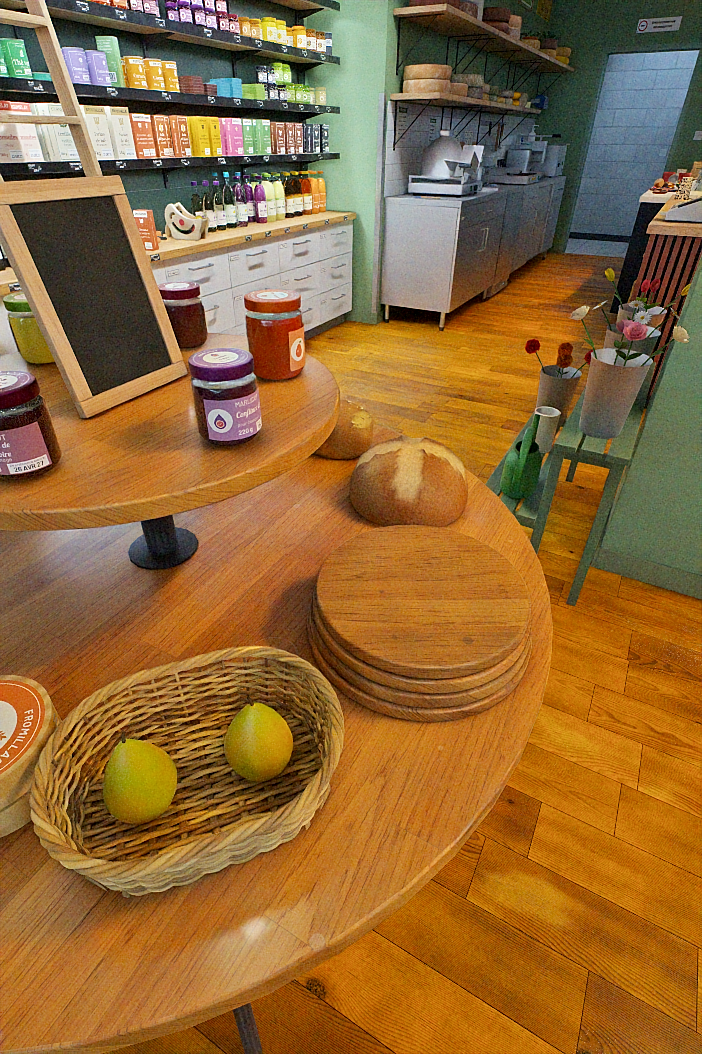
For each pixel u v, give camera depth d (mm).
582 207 8242
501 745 541
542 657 633
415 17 3488
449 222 3904
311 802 433
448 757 530
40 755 444
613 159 7777
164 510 474
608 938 1048
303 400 637
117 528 838
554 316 4742
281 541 813
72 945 405
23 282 523
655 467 1686
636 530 1819
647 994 979
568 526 2165
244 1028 839
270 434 564
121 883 398
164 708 535
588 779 1308
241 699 565
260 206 3465
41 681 602
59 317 556
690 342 1474
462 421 2967
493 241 4705
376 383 3423
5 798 448
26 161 2151
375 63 3565
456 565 656
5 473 471
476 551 678
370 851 460
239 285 3238
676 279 2712
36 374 704
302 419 594
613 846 1184
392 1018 951
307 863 452
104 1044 369
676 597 1831
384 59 3529
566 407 2156
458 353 3910
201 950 403
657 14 5802
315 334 4243
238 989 385
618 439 1543
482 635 563
